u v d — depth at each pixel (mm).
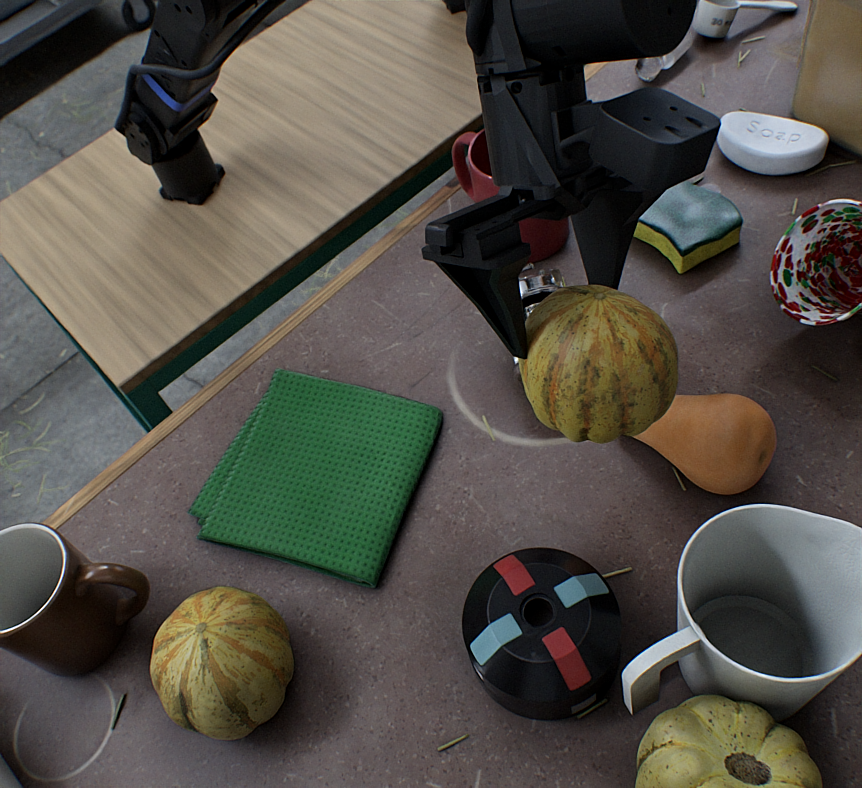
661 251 723
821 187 738
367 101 946
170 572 639
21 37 2617
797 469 593
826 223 628
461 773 520
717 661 427
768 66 842
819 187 739
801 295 642
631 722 519
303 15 1076
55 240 908
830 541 454
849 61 699
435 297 748
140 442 716
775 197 742
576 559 538
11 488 1869
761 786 419
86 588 553
